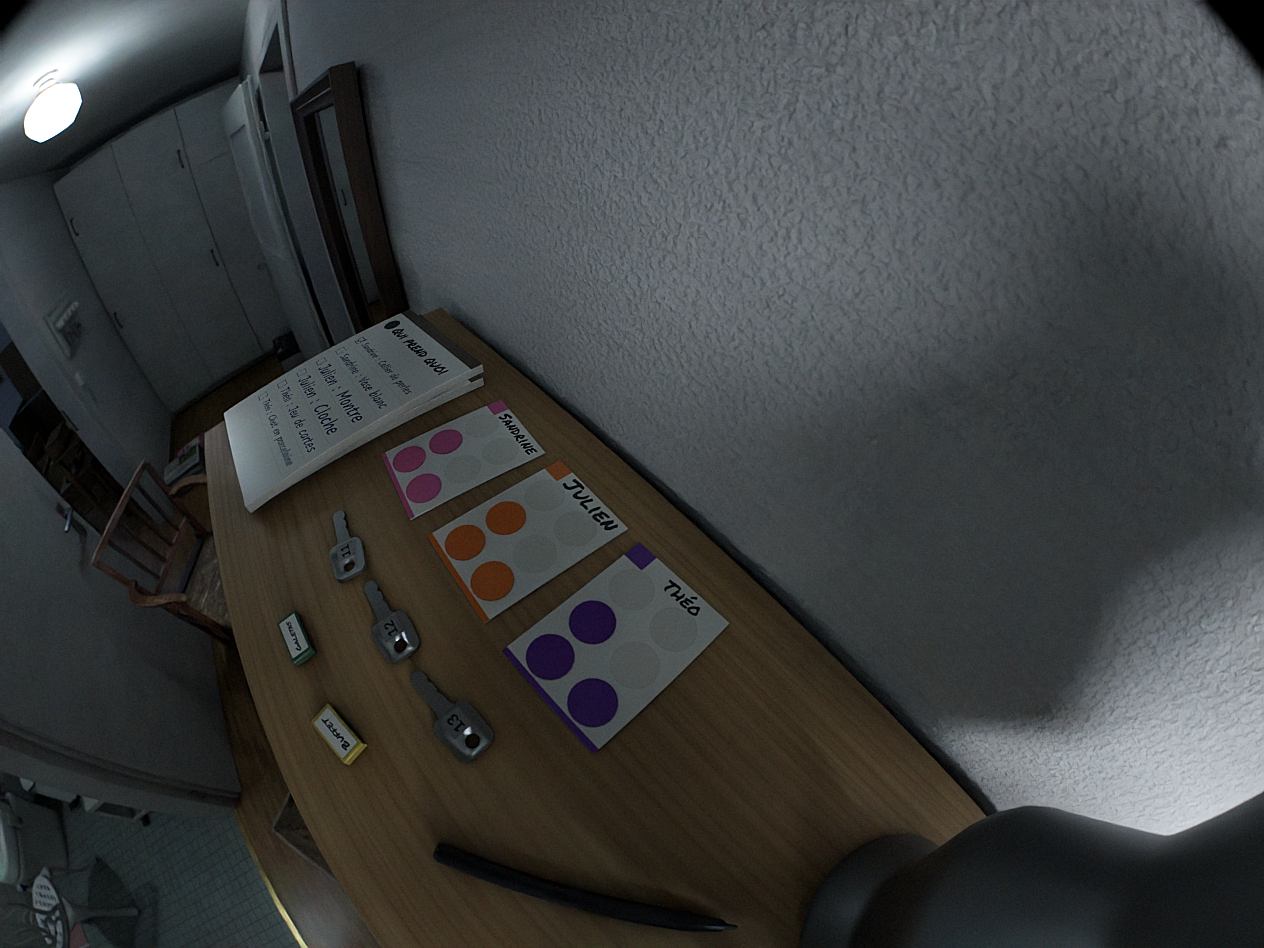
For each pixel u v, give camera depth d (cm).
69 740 51.6
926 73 5.9
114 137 84.2
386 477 28.2
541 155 19.5
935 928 7.7
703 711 21.0
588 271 23.0
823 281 13.5
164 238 155.0
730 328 18.2
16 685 38.4
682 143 13.6
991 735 16.5
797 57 8.1
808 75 8.4
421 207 34.2
